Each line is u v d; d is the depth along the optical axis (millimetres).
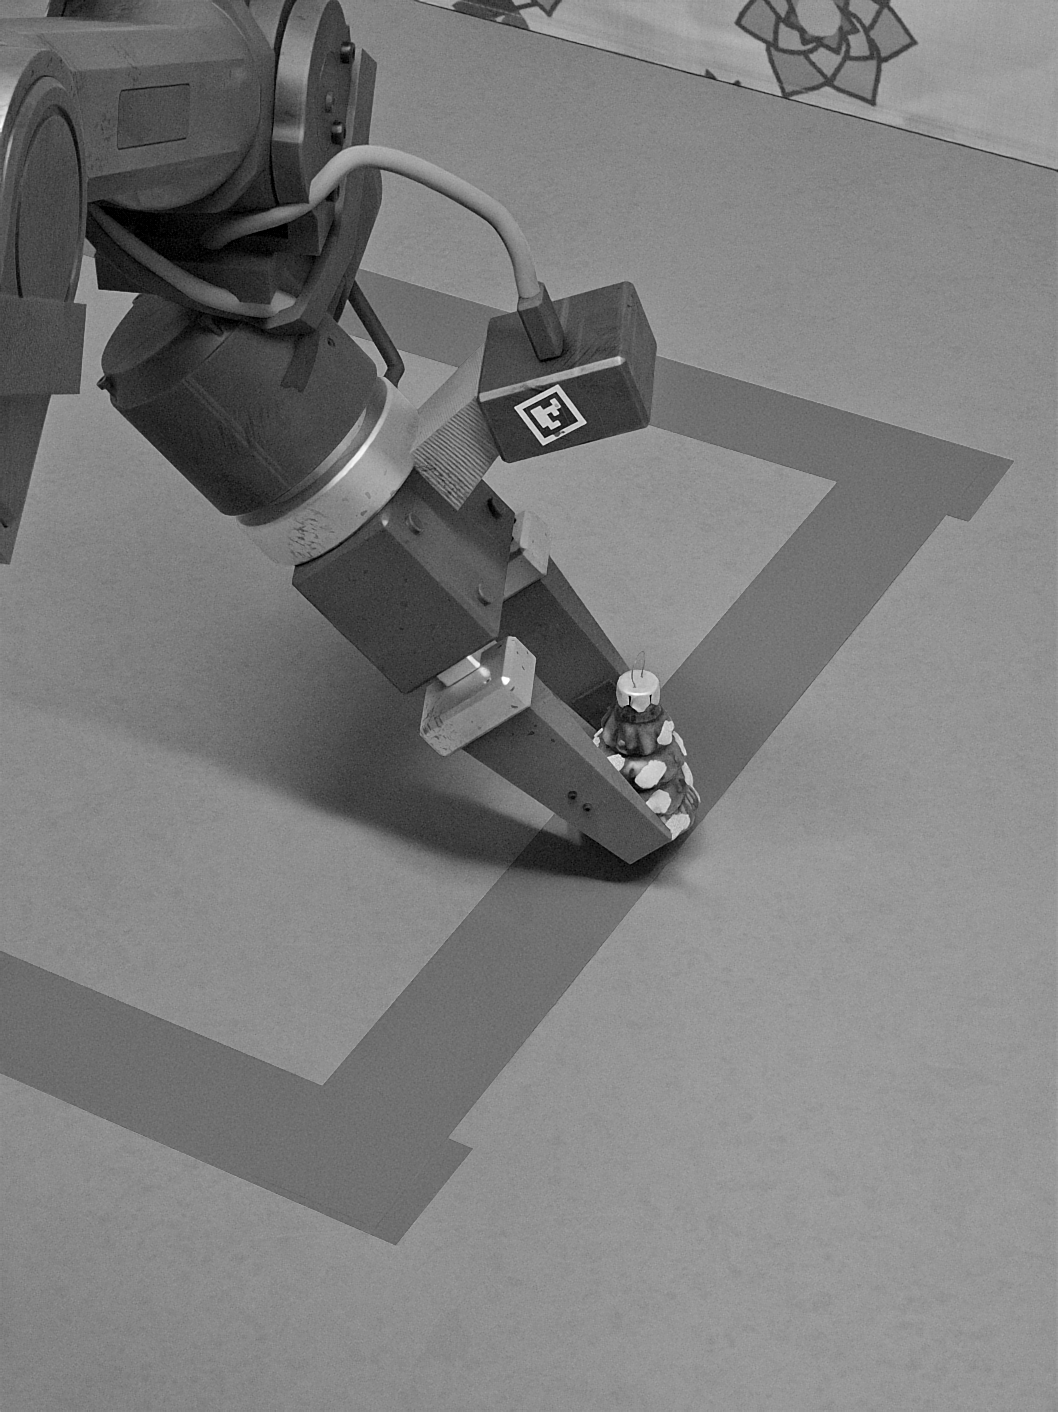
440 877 1022
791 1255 907
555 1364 879
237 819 1042
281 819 1042
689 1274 902
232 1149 937
